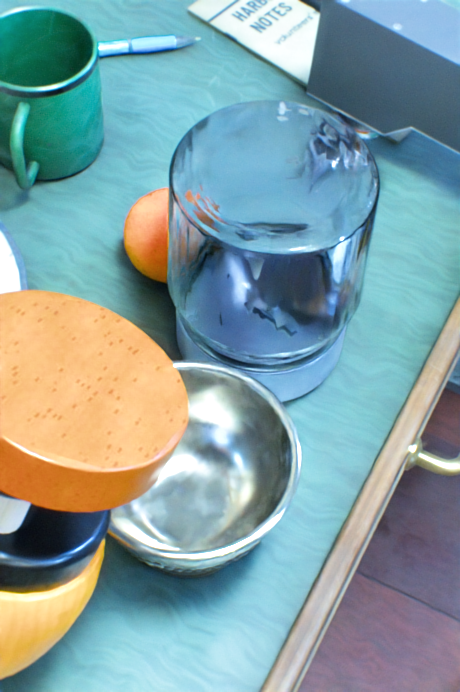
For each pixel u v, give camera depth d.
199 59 0.895
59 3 0.925
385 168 0.838
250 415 0.652
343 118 0.845
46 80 0.841
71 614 0.542
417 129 0.791
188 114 0.861
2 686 0.617
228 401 0.656
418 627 1.416
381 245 0.798
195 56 0.897
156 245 0.729
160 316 0.757
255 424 0.653
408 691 1.371
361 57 0.776
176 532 0.647
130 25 0.914
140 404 0.497
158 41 0.889
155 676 0.623
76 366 0.498
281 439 0.633
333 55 0.789
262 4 0.928
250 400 0.645
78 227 0.796
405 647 1.401
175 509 0.655
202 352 0.697
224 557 0.593
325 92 0.819
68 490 0.462
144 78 0.881
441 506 1.510
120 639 0.634
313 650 0.638
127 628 0.637
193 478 0.666
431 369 0.711
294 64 0.890
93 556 0.543
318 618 0.619
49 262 0.778
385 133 0.812
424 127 0.786
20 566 0.504
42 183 0.817
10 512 0.502
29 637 0.530
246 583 0.655
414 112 0.782
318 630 0.617
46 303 0.521
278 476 0.639
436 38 0.743
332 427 0.714
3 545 0.505
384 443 0.709
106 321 0.530
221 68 0.890
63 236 0.791
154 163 0.832
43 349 0.497
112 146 0.840
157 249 0.729
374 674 1.381
